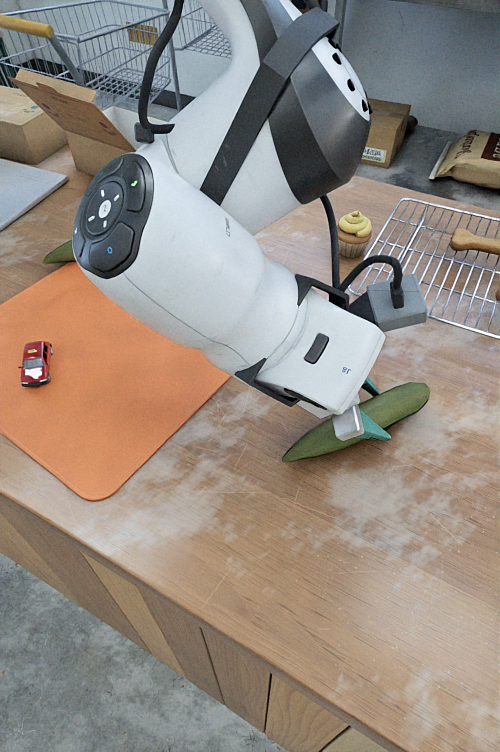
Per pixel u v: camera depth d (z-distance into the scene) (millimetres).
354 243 697
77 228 283
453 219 787
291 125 285
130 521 465
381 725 365
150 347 607
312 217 795
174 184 265
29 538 806
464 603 418
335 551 446
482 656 393
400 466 501
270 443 520
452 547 448
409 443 519
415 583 428
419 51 2359
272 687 604
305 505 474
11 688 1157
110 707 1130
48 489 487
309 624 407
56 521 466
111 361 592
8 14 1582
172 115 3165
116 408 547
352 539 453
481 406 549
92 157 852
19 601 1277
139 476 495
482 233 762
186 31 2854
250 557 443
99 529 460
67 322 636
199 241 269
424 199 826
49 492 485
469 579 430
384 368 586
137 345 609
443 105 2457
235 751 1078
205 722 1111
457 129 2497
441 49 2312
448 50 2302
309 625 407
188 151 315
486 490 484
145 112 303
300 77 277
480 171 2074
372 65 2494
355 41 2462
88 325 633
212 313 291
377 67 2489
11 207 800
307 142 289
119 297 280
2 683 1163
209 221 275
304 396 331
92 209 278
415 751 355
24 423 535
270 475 495
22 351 604
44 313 648
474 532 457
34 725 1112
